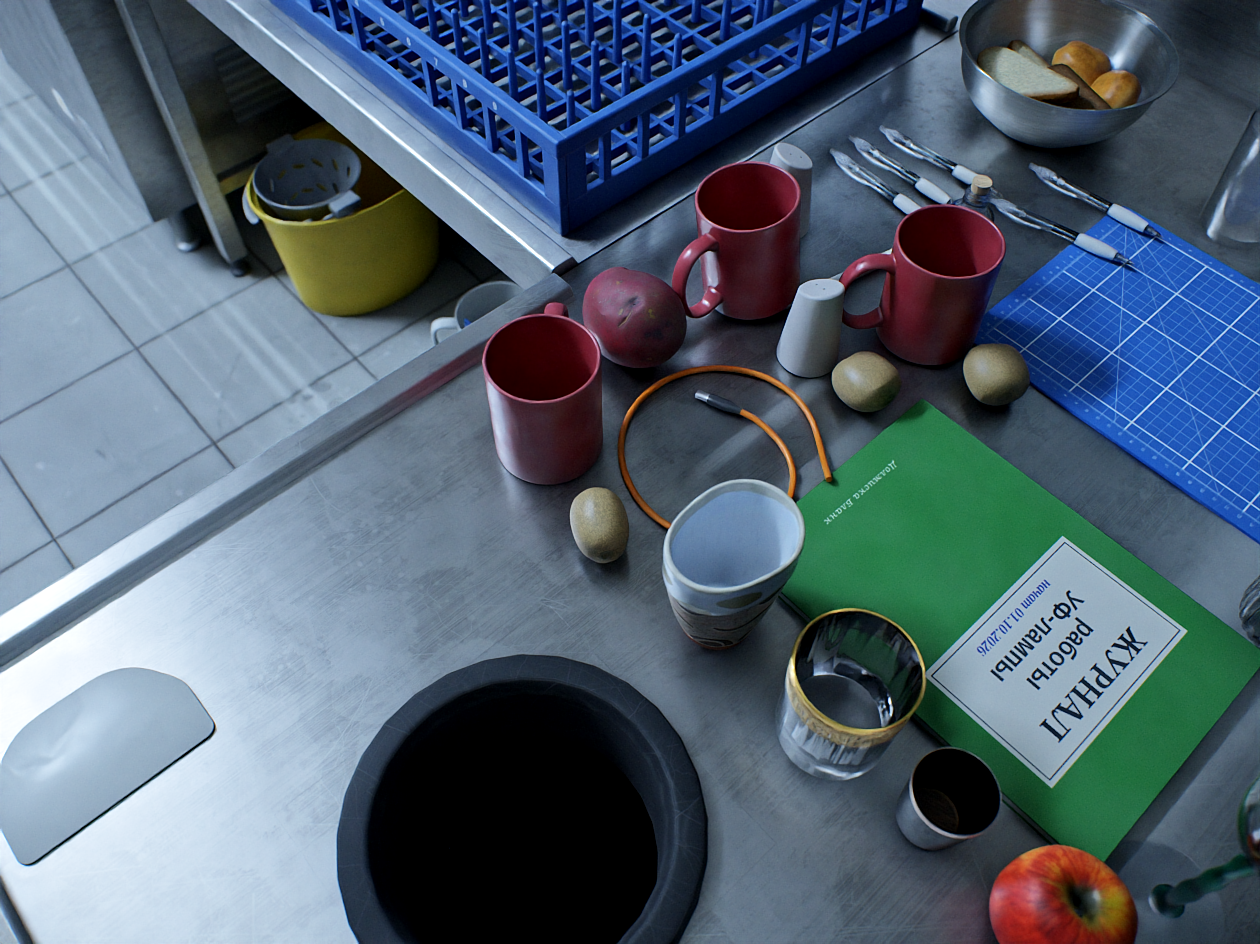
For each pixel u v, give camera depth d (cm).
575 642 68.3
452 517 73.8
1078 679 65.9
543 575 71.1
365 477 75.7
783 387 80.3
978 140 98.7
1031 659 66.7
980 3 98.4
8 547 169.7
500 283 179.2
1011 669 66.3
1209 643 67.4
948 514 73.0
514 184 91.7
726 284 81.6
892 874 59.9
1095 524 73.8
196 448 181.6
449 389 80.5
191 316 199.7
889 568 70.5
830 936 57.9
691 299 86.3
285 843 60.7
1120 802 61.4
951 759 59.3
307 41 107.3
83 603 69.0
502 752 99.6
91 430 183.7
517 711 68.0
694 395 80.4
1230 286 87.2
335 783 62.8
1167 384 81.0
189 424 184.6
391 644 68.1
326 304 196.8
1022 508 73.4
